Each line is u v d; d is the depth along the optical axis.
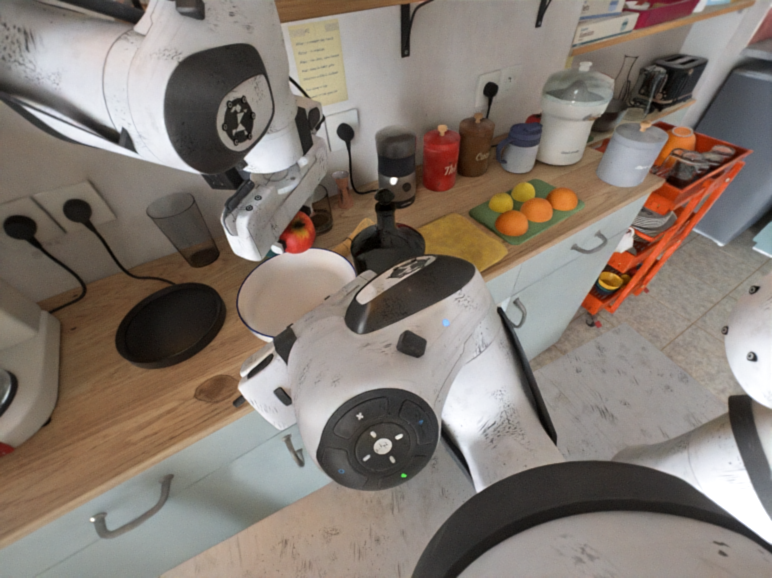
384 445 0.183
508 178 0.915
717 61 1.591
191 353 0.562
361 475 0.184
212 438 0.527
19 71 0.222
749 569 0.058
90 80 0.220
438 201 0.854
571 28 0.978
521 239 0.730
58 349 0.577
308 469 0.834
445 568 0.085
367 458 0.181
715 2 1.381
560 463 0.098
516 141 0.868
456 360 0.214
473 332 0.229
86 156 0.574
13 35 0.215
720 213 1.915
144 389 0.532
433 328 0.212
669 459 0.348
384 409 0.176
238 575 0.383
